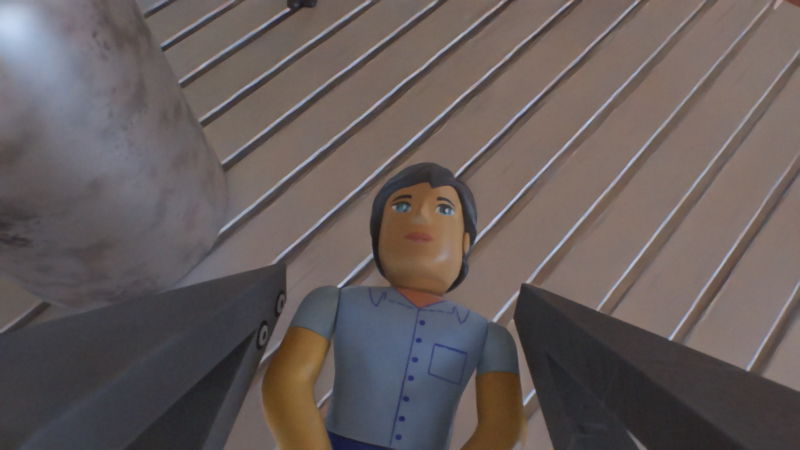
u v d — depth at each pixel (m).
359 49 0.493
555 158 0.438
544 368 0.102
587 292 0.381
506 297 0.379
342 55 0.489
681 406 0.062
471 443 0.100
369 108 0.459
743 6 0.526
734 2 0.529
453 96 0.467
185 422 0.085
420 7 0.520
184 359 0.071
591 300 0.378
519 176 0.428
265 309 0.104
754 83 0.478
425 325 0.104
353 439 0.101
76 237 0.284
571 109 0.461
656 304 0.377
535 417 0.340
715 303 0.378
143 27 0.275
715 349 0.363
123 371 0.057
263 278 0.101
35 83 0.215
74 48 0.224
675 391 0.064
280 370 0.099
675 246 0.399
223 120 0.452
